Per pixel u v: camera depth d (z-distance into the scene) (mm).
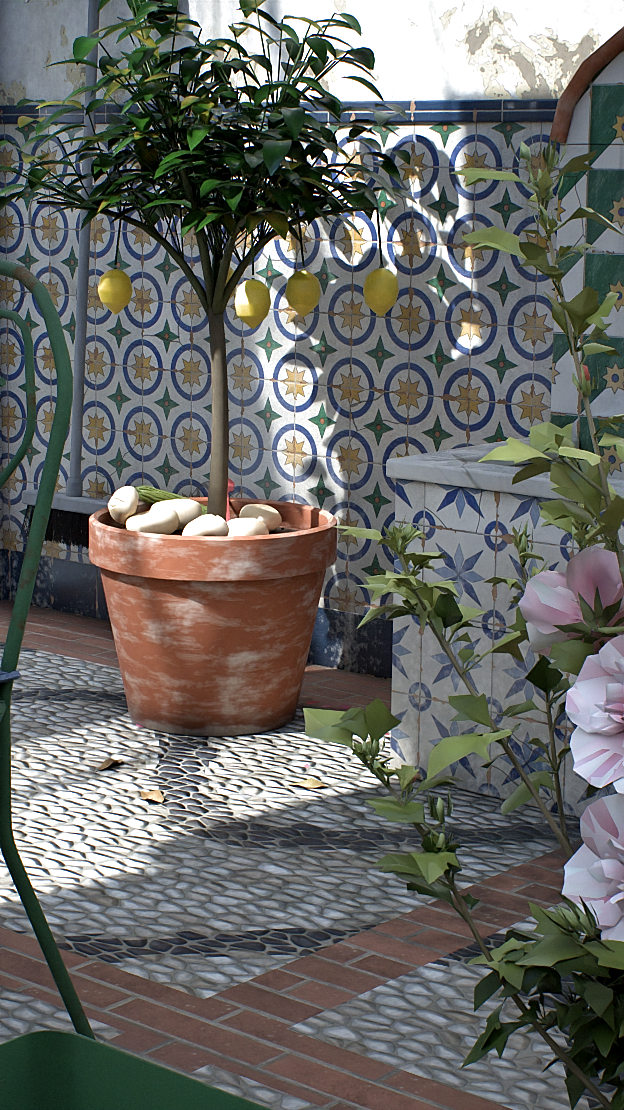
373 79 3926
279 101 3558
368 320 3997
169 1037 2394
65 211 4490
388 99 3909
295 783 3377
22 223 4581
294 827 3161
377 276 3488
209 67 4185
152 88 3401
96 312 4469
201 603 3561
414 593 1496
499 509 3240
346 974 2588
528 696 3251
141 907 2812
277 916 2785
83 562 4597
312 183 3340
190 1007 2480
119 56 4340
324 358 4079
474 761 3335
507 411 3817
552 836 3134
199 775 3423
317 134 3494
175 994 2519
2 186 4607
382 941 2700
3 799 2124
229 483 3989
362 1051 2363
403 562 1534
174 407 4357
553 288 3719
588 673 1412
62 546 4634
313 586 3669
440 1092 2261
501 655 3274
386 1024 2439
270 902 2837
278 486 4200
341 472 4089
